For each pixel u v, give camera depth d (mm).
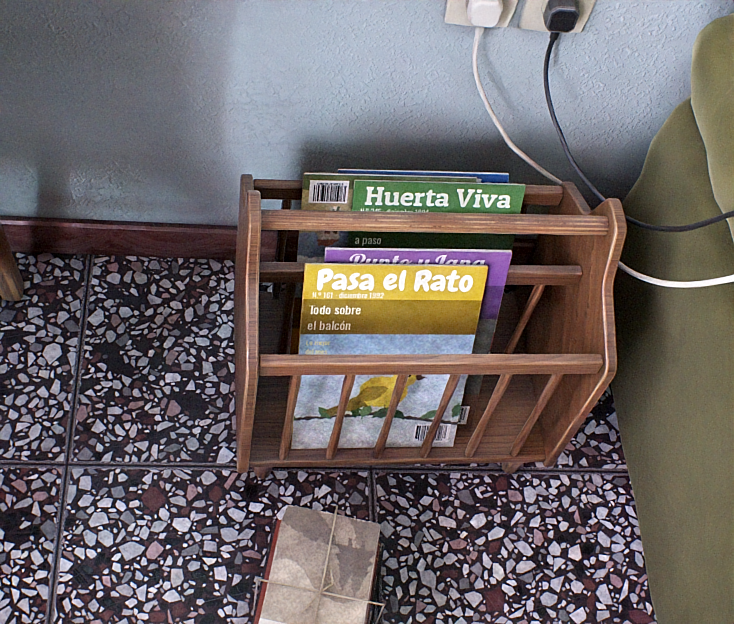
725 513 1130
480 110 1395
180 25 1252
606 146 1465
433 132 1425
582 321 1278
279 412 1389
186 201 1518
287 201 1310
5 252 1402
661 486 1290
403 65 1322
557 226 1189
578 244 1293
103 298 1552
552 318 1385
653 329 1332
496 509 1453
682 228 1152
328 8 1241
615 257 1199
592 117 1416
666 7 1265
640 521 1354
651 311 1341
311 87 1345
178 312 1556
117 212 1531
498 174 1306
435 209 1313
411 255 1219
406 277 1226
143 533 1368
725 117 1118
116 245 1576
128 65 1299
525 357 1198
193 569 1351
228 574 1354
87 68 1300
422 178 1290
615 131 1441
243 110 1373
